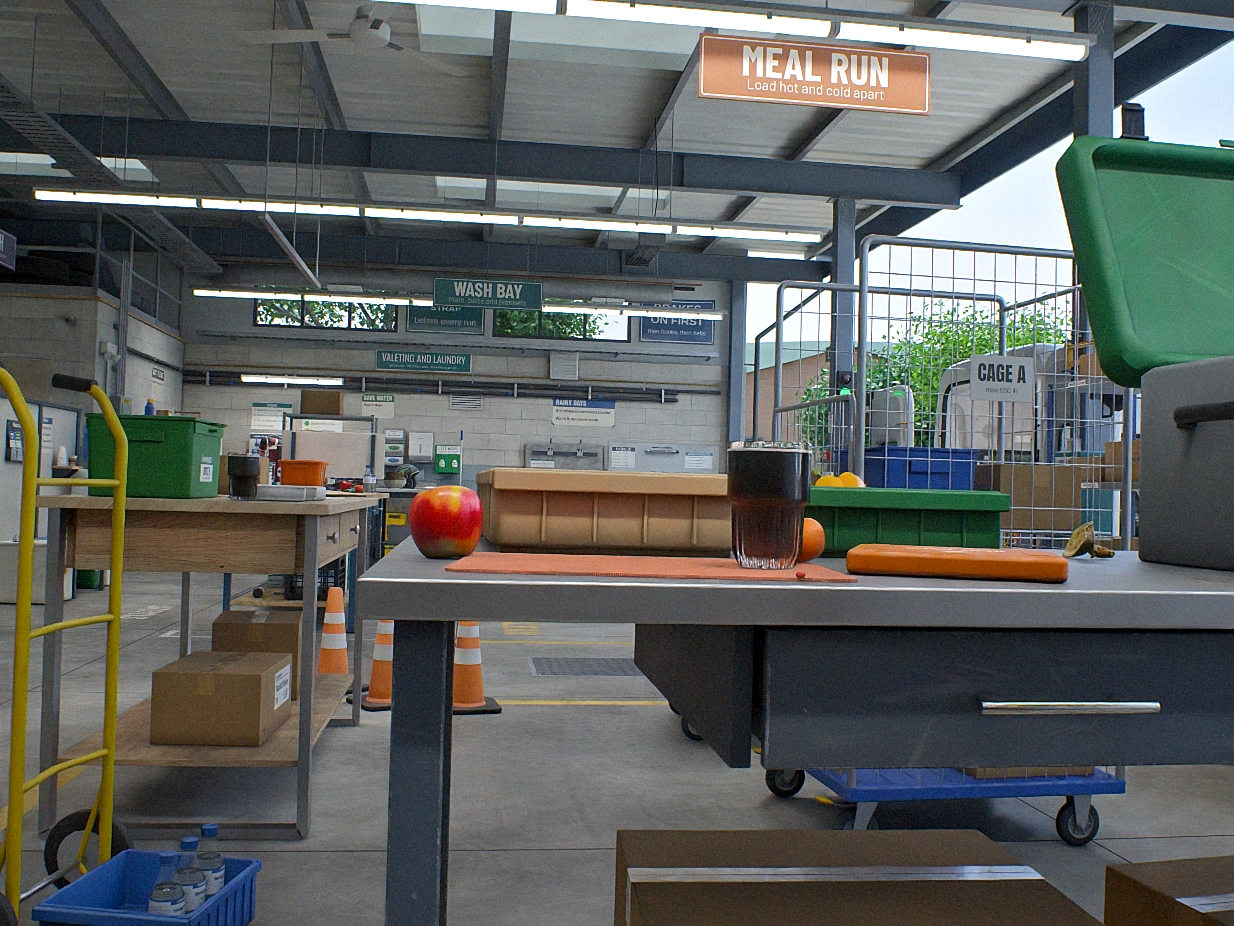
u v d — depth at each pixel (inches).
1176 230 67.76
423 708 37.62
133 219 421.04
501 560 44.64
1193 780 149.05
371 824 120.79
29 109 290.79
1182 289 65.96
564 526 51.70
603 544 51.99
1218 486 53.71
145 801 126.11
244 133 384.69
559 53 333.71
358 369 555.96
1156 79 295.97
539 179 396.60
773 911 47.72
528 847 114.77
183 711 120.94
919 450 121.20
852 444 114.15
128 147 379.53
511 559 45.44
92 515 114.10
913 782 115.09
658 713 186.53
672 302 579.75
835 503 54.61
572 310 517.39
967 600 38.96
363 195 488.39
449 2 188.02
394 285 534.02
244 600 273.07
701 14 192.46
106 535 114.23
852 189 412.52
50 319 415.34
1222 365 53.69
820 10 196.19
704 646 44.58
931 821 127.77
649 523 52.35
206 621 287.36
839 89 202.64
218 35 320.90
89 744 119.44
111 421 94.36
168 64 343.45
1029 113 348.66
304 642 115.21
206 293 496.36
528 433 566.10
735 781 143.66
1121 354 62.28
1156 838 122.66
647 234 362.24
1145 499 59.44
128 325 455.84
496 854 112.24
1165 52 292.14
